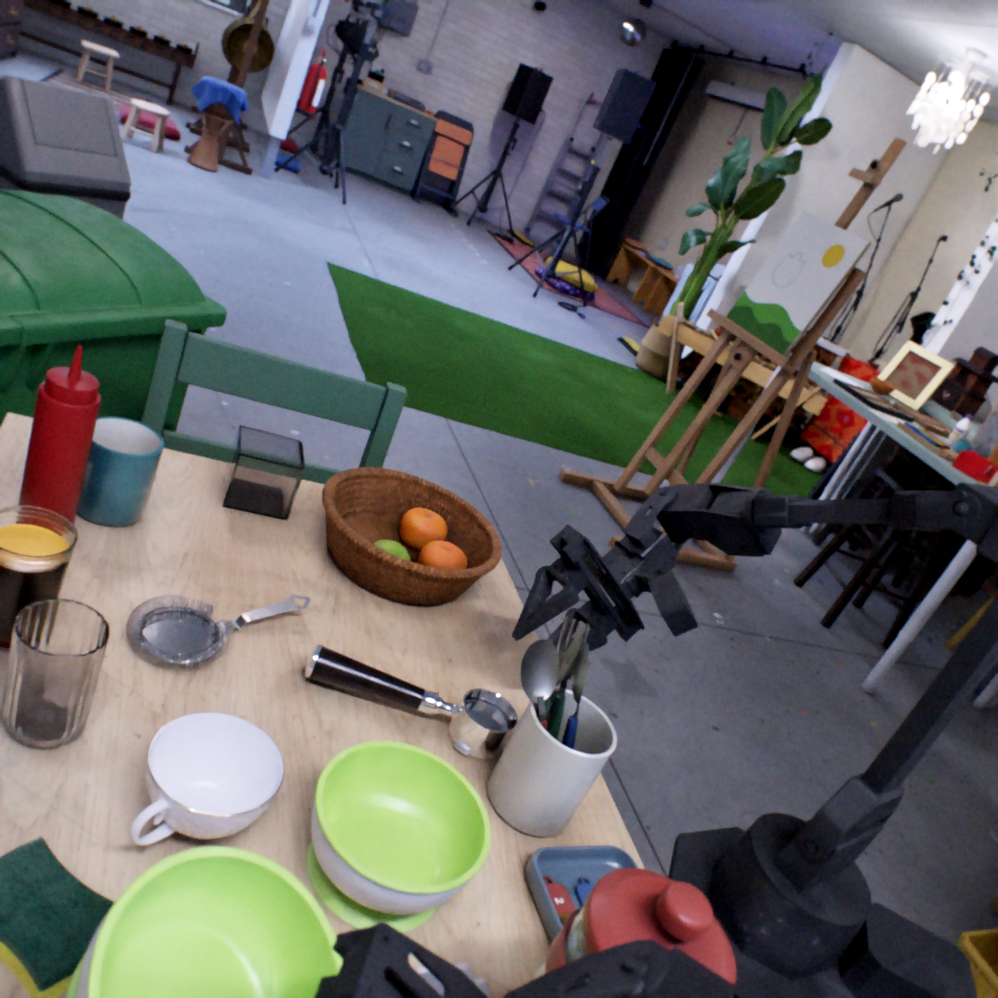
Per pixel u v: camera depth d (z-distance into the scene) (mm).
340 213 6683
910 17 4340
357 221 6686
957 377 4143
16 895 502
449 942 638
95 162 2346
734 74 8711
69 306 1253
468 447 3560
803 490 5174
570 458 3966
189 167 5944
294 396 1302
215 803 650
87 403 773
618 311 8082
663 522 881
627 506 3729
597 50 9044
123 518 900
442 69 8737
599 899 486
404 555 994
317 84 6440
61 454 781
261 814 617
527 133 9313
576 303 7563
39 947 482
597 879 747
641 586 842
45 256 1278
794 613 3455
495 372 4663
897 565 4639
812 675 3030
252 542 984
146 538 909
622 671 2526
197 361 1233
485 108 9057
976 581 4286
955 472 2921
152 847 603
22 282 1201
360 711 815
